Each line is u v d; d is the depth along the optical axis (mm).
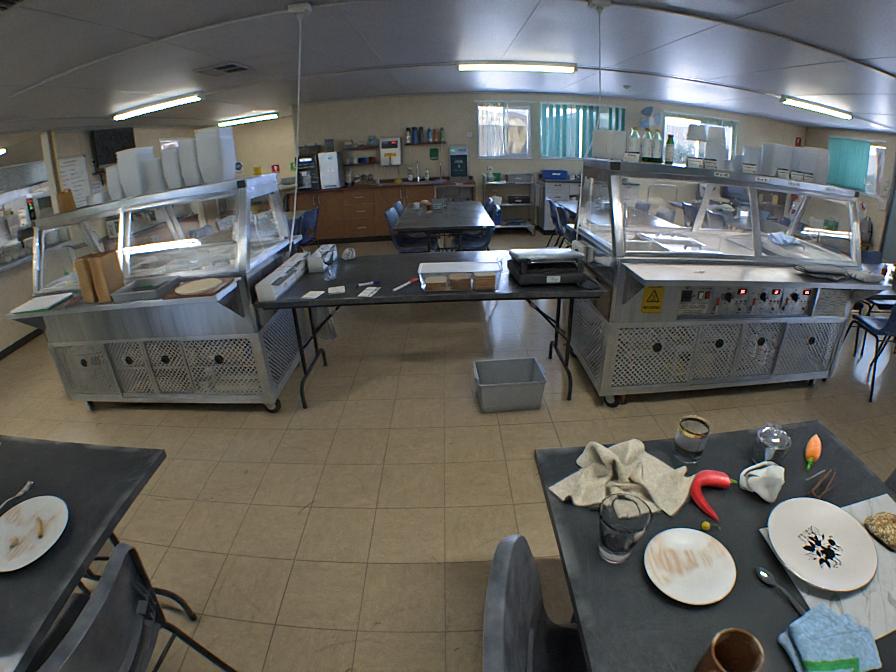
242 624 1280
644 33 2600
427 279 2203
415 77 4876
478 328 3601
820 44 1969
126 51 2008
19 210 5929
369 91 5834
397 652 1228
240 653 1175
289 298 2158
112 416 2446
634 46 3016
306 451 2200
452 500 1881
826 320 2215
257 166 8433
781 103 4597
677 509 830
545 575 1496
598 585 692
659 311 2170
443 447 2226
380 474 2044
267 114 7056
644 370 2335
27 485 846
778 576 640
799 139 6597
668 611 623
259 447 2222
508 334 3478
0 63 1424
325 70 3956
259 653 1185
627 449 975
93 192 4679
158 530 1636
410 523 1760
